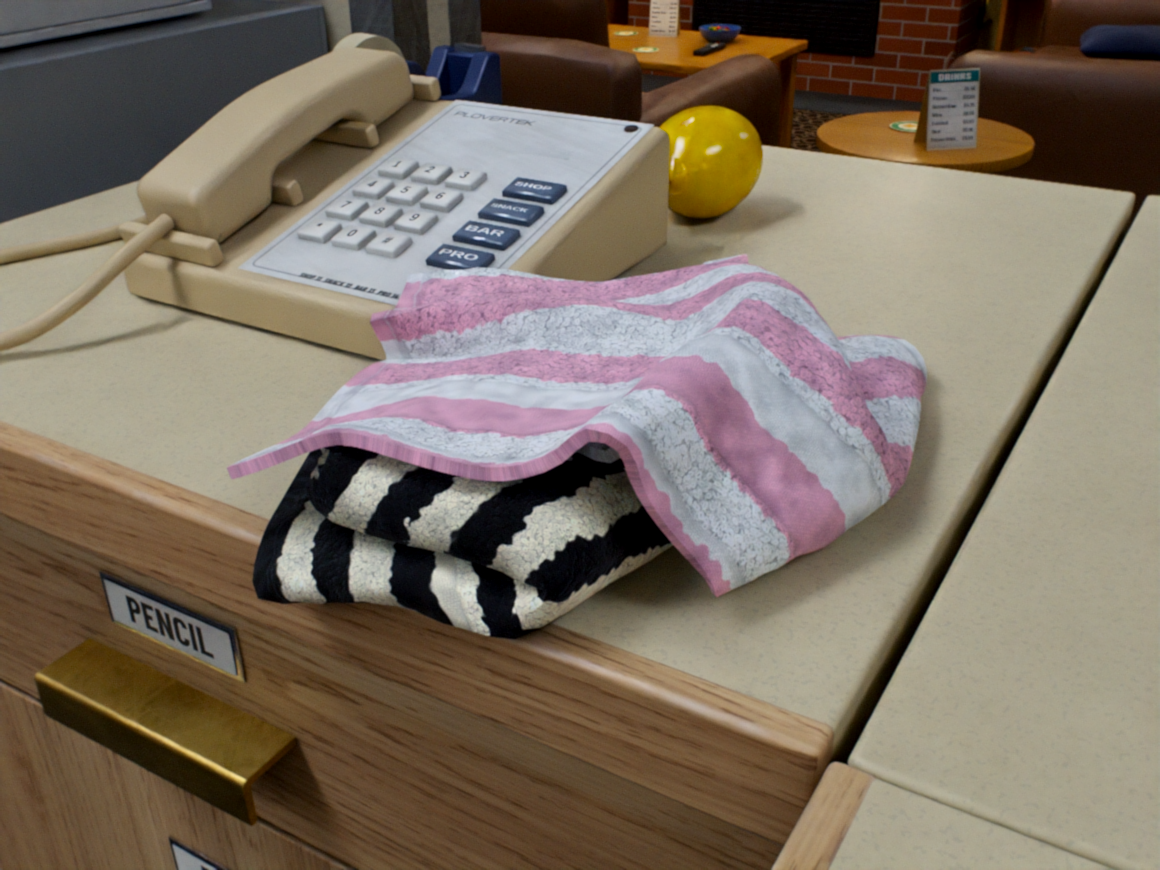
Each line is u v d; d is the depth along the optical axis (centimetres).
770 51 390.8
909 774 28.1
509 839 41.9
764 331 36.1
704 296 41.8
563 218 52.3
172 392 47.4
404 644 35.8
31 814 65.6
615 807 37.9
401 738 42.8
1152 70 270.1
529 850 41.5
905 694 30.6
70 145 78.7
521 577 31.9
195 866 56.5
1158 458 41.5
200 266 53.5
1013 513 38.4
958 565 35.8
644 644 32.6
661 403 32.0
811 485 34.6
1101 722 29.6
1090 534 37.2
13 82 74.1
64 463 42.3
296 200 56.6
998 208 67.5
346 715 44.1
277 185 56.4
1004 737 29.2
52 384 48.3
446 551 32.9
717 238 63.5
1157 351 49.6
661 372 33.1
